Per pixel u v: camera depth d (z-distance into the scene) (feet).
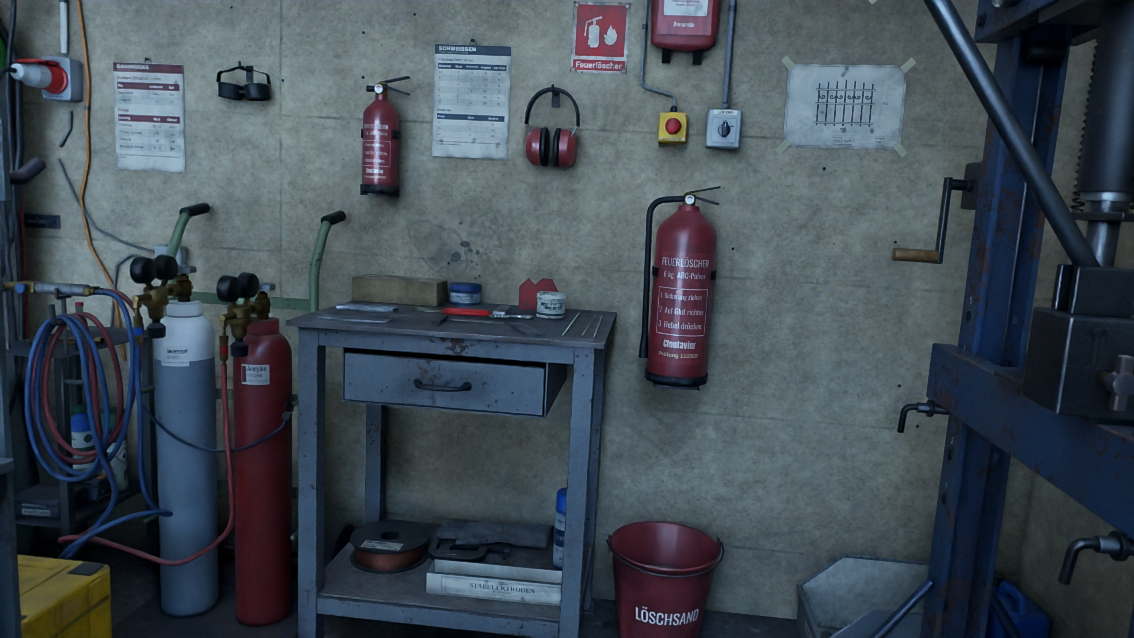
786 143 6.579
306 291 7.242
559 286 6.976
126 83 7.128
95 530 5.834
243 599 6.509
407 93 6.647
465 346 5.457
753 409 6.946
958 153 6.451
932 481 6.866
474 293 6.760
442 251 7.046
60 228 7.418
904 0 6.328
